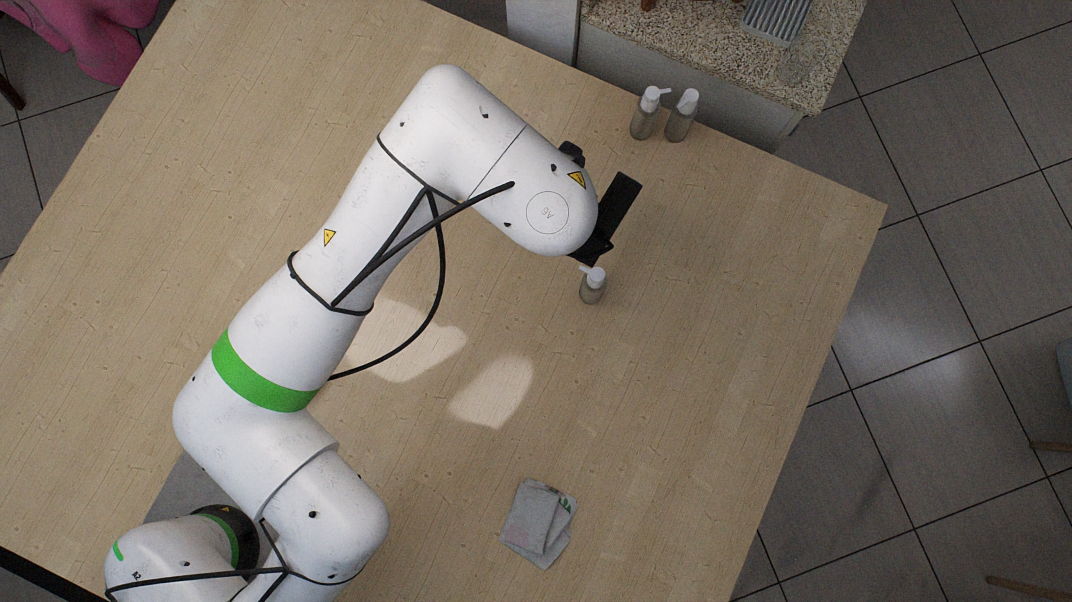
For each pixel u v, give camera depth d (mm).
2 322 1382
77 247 1409
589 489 1330
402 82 1477
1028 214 2308
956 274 2270
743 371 1371
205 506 1299
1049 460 2166
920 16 2434
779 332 1386
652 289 1400
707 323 1388
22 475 1330
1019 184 2326
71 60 2388
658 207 1431
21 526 1313
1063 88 2388
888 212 2307
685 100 1304
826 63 1421
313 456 831
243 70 1480
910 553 2115
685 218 1427
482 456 1340
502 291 1398
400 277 1402
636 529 1317
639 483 1332
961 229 2297
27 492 1324
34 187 2307
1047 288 2263
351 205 758
